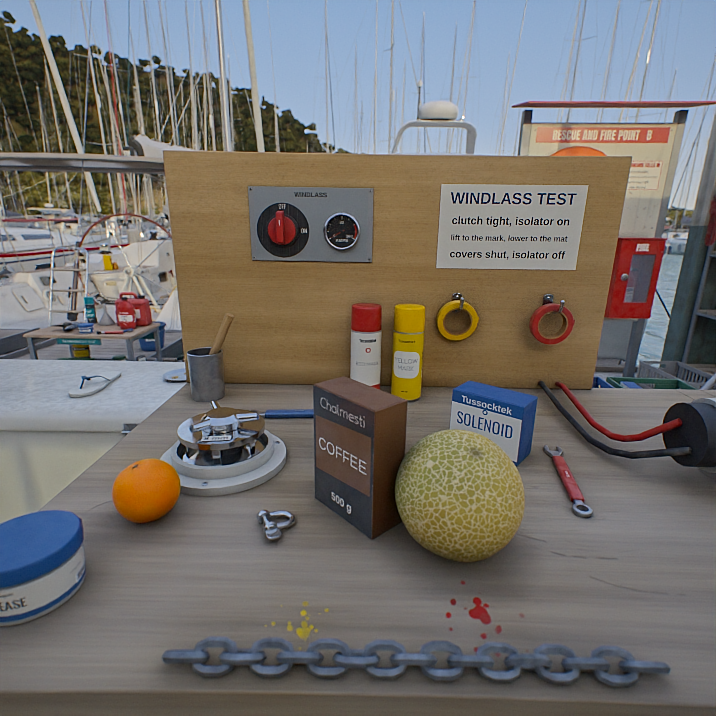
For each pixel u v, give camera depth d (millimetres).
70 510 581
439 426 841
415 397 957
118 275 7076
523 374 1040
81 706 364
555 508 599
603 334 4763
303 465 696
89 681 367
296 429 819
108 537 532
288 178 925
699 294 3486
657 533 555
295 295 992
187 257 971
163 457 689
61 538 438
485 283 981
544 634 413
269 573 479
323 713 364
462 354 1027
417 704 361
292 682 366
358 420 509
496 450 491
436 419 872
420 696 359
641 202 3301
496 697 359
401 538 536
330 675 366
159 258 8244
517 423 685
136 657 386
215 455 640
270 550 513
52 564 419
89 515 571
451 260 967
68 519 466
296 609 435
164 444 757
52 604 429
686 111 3135
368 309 901
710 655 398
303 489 632
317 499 608
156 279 8096
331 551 512
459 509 444
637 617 434
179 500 604
